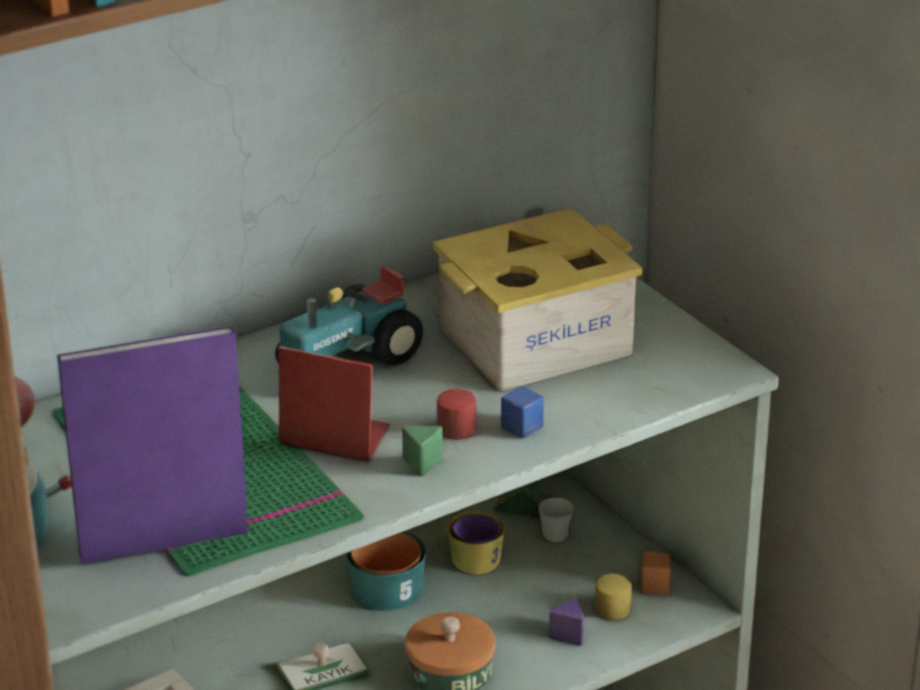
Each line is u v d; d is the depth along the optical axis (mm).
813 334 2743
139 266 2552
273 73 2536
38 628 1439
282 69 2540
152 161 2499
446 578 2829
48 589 2268
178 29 2442
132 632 2236
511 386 2574
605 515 2942
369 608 2779
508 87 2733
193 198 2551
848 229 2629
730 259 2838
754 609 3029
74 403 2197
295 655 2704
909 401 2631
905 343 2606
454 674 2619
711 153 2805
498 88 2725
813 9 2564
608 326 2599
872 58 2507
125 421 2226
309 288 2702
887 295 2607
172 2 2185
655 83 2858
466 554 2818
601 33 2776
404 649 2715
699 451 2746
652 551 2879
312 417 2445
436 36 2639
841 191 2619
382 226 2721
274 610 2774
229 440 2276
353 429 2439
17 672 1446
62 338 2538
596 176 2878
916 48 2443
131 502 2276
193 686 2656
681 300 2954
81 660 2692
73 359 2173
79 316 2537
